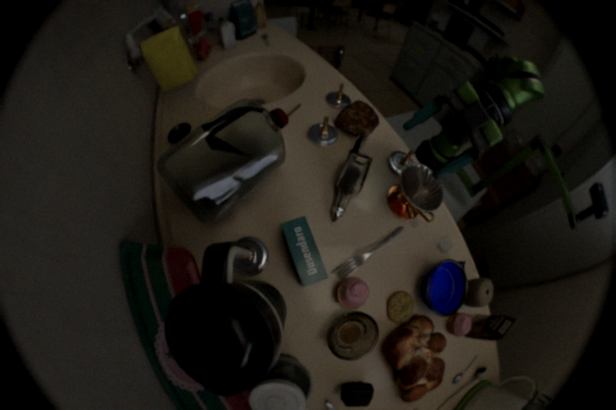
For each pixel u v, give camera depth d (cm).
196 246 38.7
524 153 31.5
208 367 12.0
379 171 47.1
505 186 93.3
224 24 58.5
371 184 45.6
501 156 89.3
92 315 11.1
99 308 12.7
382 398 26.9
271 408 18.3
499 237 77.1
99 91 20.0
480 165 111.5
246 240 38.6
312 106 54.8
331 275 37.8
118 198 25.0
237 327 13.9
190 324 13.4
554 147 54.9
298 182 45.1
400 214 42.6
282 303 29.2
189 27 32.9
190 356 12.3
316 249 32.2
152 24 47.7
